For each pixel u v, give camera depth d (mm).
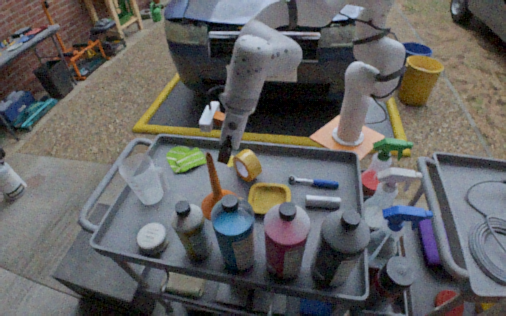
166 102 2646
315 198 705
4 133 2585
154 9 4453
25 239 1648
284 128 2215
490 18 2790
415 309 786
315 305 806
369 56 760
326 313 786
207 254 635
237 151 898
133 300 1108
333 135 1075
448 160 783
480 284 531
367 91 841
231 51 1893
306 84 1966
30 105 2709
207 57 1958
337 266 482
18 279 1448
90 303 1344
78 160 2166
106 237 705
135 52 3686
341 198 733
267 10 548
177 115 2472
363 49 767
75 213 1774
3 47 2387
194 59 2007
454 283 822
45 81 2771
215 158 883
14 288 1408
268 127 2240
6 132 2593
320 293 534
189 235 549
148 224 685
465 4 3431
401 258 523
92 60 3597
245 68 486
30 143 2402
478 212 657
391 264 517
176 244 676
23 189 1932
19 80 2876
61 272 1195
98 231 684
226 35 1857
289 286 549
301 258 533
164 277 931
